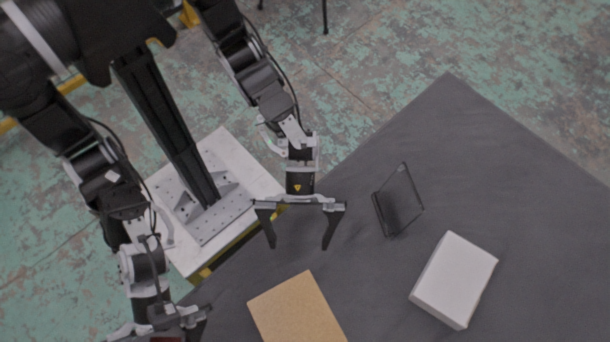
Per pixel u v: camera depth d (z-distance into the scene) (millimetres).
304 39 2117
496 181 966
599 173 1784
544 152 999
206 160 1265
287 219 926
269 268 878
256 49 806
